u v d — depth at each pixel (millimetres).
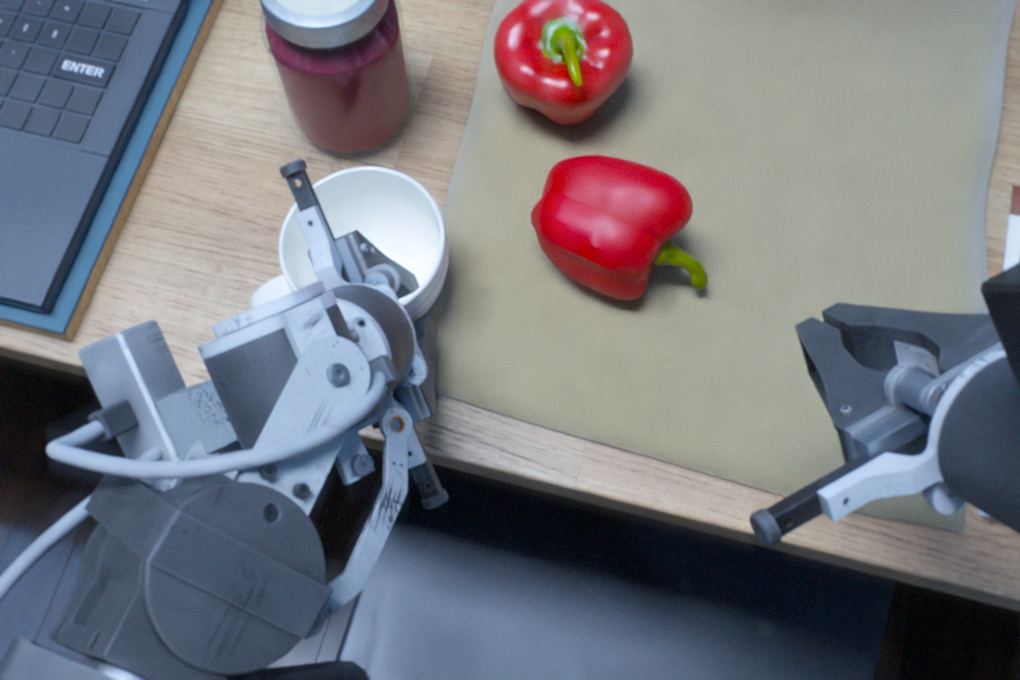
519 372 652
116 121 689
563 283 673
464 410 647
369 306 487
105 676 360
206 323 670
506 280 674
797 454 631
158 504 372
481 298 670
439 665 878
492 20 748
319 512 1391
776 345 656
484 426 643
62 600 1353
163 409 447
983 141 701
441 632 888
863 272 673
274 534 383
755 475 627
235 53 744
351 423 403
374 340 472
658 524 919
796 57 734
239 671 370
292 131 720
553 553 911
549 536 916
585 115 683
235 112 726
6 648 1333
